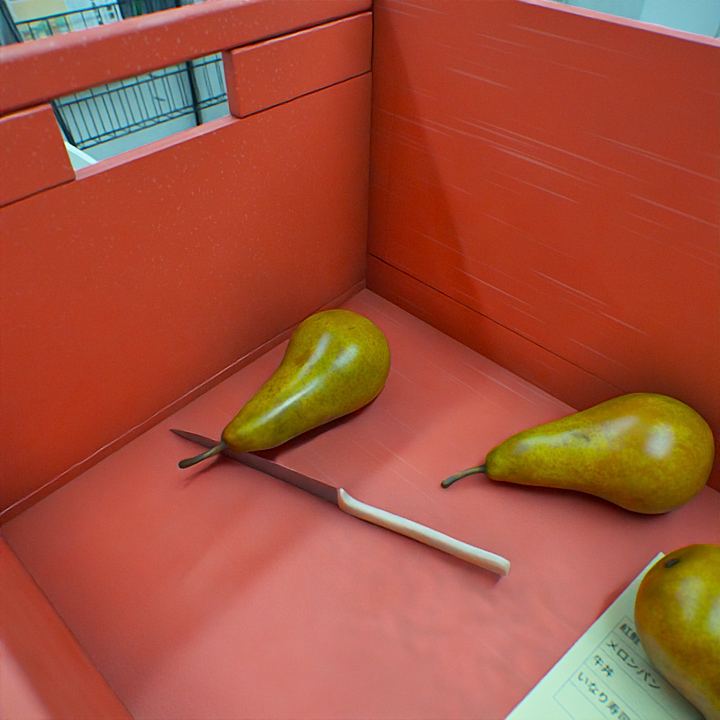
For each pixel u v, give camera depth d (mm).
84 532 369
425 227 460
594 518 383
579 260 381
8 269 294
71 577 349
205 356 434
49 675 109
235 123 352
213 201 369
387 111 427
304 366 396
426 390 461
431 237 461
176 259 370
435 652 323
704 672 269
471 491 396
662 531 378
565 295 403
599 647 325
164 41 296
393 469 408
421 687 310
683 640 274
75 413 370
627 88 309
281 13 339
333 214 463
